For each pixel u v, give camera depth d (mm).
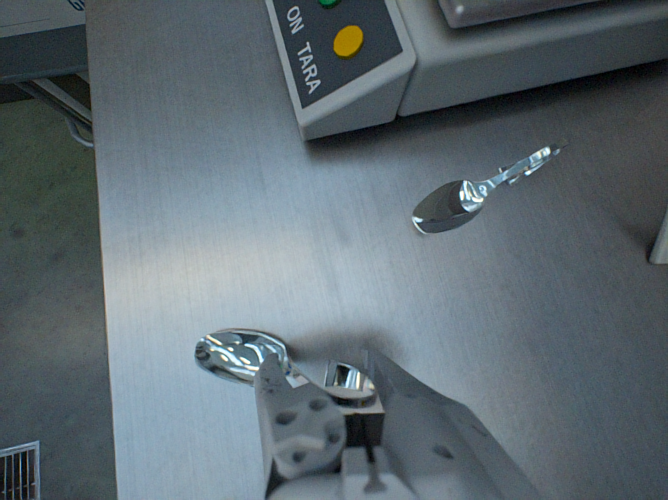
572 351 163
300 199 176
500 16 121
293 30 159
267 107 188
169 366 153
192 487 142
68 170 1107
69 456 908
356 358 158
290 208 174
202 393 151
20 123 1140
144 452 144
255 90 191
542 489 148
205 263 165
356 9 143
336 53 144
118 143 179
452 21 119
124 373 151
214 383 152
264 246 169
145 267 163
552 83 182
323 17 151
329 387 154
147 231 168
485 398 156
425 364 158
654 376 162
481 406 155
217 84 190
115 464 143
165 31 198
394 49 133
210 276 164
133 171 175
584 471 150
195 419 148
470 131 191
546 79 173
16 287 1009
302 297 163
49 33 359
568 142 146
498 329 164
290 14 160
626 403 158
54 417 929
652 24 148
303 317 161
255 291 163
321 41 150
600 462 152
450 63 136
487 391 157
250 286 164
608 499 148
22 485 892
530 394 157
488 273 171
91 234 1059
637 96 202
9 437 913
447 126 191
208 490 142
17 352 965
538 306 168
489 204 180
